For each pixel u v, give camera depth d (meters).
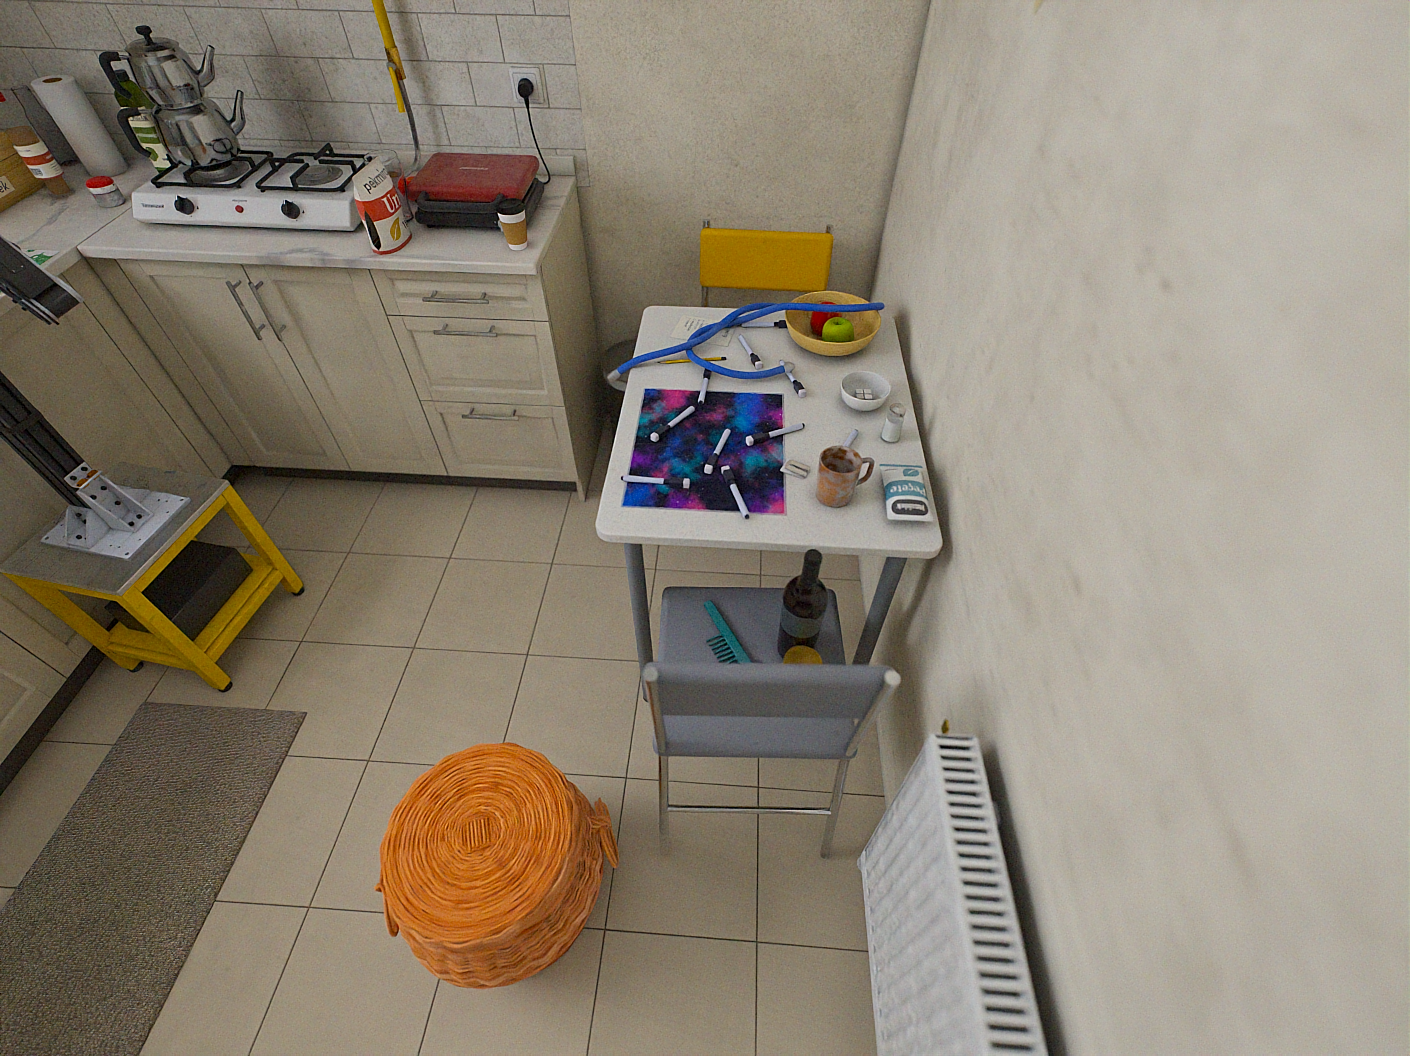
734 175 1.982
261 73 1.878
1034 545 0.933
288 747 1.779
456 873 1.218
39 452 1.472
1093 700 0.767
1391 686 0.431
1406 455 0.429
